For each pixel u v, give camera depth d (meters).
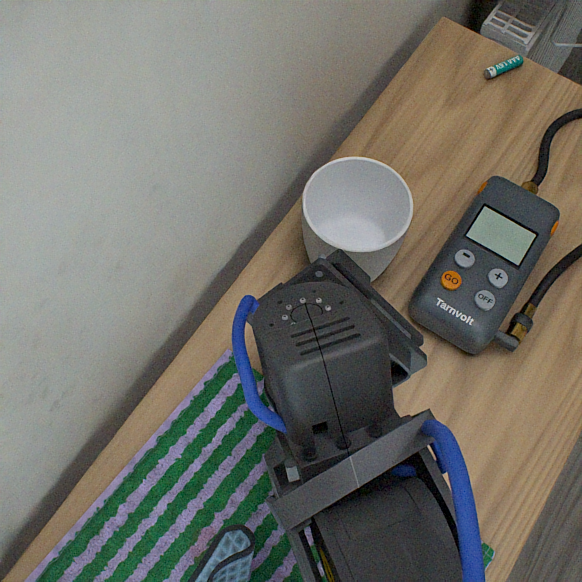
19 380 0.405
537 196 0.594
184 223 0.491
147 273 0.482
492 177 0.602
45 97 0.294
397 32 0.686
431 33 0.720
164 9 0.334
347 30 0.563
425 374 0.568
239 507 0.518
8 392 0.401
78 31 0.289
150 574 0.498
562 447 0.545
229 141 0.482
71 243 0.376
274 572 0.500
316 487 0.320
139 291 0.486
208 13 0.370
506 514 0.524
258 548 0.507
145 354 0.561
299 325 0.340
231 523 0.513
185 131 0.420
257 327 0.357
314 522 0.326
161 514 0.515
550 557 1.306
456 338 0.558
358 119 0.732
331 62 0.571
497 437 0.548
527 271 0.566
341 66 0.598
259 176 0.570
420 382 0.565
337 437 0.344
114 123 0.350
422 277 0.604
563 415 0.556
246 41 0.424
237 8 0.393
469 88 0.691
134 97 0.353
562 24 1.075
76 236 0.376
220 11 0.379
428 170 0.649
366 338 0.324
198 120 0.426
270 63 0.471
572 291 0.602
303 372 0.318
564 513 1.340
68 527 0.514
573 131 0.673
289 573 0.500
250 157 0.531
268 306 0.370
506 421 0.553
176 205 0.464
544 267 0.610
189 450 0.535
